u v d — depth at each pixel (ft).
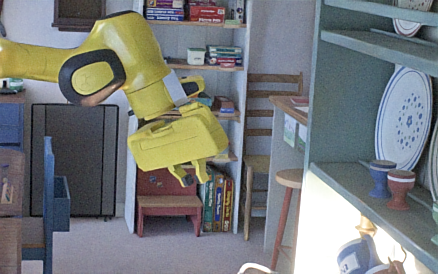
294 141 15.869
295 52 17.955
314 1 17.811
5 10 16.678
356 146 6.078
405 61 4.488
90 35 4.707
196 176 4.877
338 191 5.457
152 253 15.814
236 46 16.915
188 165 17.065
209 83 17.643
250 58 17.800
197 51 16.488
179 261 15.480
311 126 5.984
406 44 5.048
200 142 4.699
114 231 16.940
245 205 18.373
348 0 5.360
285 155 15.891
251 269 15.284
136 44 4.655
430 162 5.147
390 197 5.189
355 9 5.240
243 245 16.559
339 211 6.154
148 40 4.693
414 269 5.623
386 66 6.000
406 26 5.567
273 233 16.159
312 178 6.064
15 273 9.773
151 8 16.093
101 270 14.801
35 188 17.500
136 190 17.118
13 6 16.692
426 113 5.319
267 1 17.625
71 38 17.031
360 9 5.151
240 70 16.594
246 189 17.096
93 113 17.416
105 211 17.821
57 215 11.486
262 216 18.501
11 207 9.809
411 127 5.586
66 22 16.517
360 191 5.301
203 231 17.187
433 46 4.944
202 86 4.754
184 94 4.725
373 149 6.107
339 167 5.904
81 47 4.696
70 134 17.414
